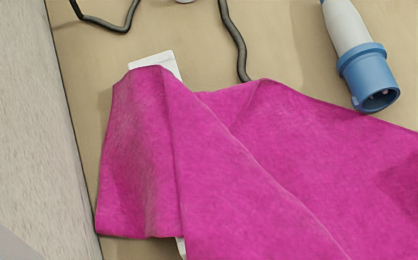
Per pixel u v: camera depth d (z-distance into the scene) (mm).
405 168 663
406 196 651
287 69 723
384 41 725
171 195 628
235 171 640
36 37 683
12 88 525
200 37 751
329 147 678
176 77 686
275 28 746
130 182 680
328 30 706
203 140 645
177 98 656
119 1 782
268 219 621
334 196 656
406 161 666
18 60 574
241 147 657
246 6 761
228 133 659
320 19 745
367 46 666
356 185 661
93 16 767
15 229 423
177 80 665
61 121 674
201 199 621
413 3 741
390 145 674
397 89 660
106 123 719
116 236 667
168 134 650
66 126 691
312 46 732
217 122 657
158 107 662
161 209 625
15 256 165
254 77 723
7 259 159
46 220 502
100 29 769
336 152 676
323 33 737
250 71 727
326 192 656
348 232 640
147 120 660
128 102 689
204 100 674
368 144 677
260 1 762
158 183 636
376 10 742
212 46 744
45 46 715
